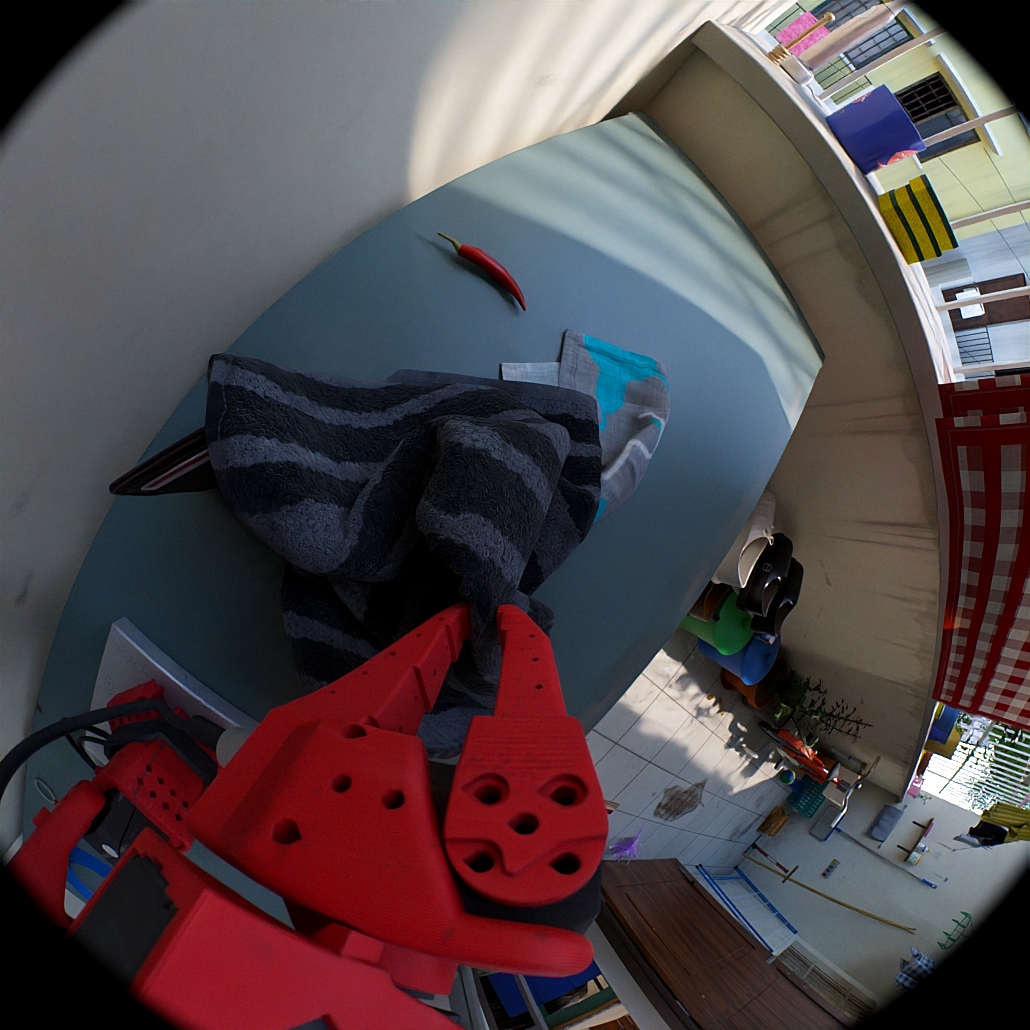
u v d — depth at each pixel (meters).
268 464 0.108
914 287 0.233
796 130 0.188
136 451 0.179
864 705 1.051
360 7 0.052
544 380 0.241
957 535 0.223
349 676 0.077
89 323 0.083
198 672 0.176
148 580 0.165
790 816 2.059
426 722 0.183
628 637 0.277
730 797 1.689
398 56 0.092
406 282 0.213
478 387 0.196
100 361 0.103
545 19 0.103
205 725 0.055
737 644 1.094
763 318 0.323
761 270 0.325
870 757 1.366
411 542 0.138
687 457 0.287
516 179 0.231
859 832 1.412
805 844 1.716
